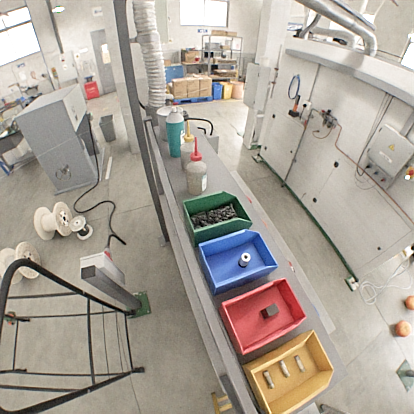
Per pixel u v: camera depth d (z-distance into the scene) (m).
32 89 4.226
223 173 0.647
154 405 0.938
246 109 4.345
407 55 3.022
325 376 0.232
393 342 1.103
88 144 2.684
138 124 0.901
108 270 0.905
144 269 1.687
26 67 3.625
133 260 1.740
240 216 0.513
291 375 0.267
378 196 1.205
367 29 0.706
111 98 5.179
